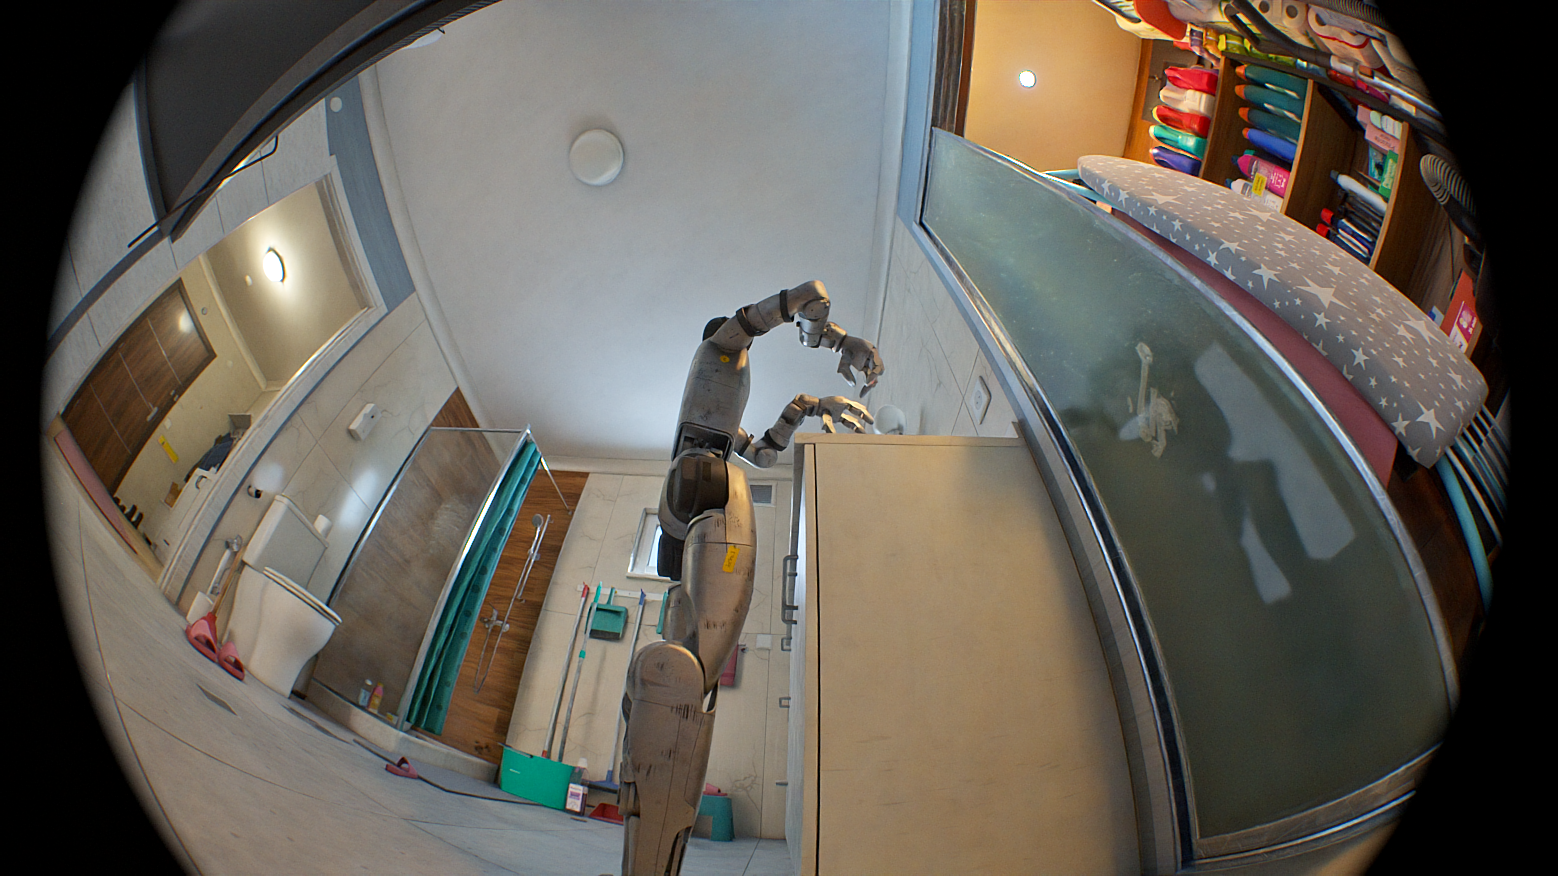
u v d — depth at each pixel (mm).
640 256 2283
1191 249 493
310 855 117
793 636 1240
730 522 616
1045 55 1230
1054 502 740
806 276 2350
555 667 2277
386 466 2101
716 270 2341
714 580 555
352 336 1753
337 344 1651
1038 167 1604
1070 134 1460
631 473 3415
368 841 237
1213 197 537
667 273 2355
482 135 1723
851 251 2234
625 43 1486
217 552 825
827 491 777
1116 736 422
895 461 826
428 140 1679
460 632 1709
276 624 861
